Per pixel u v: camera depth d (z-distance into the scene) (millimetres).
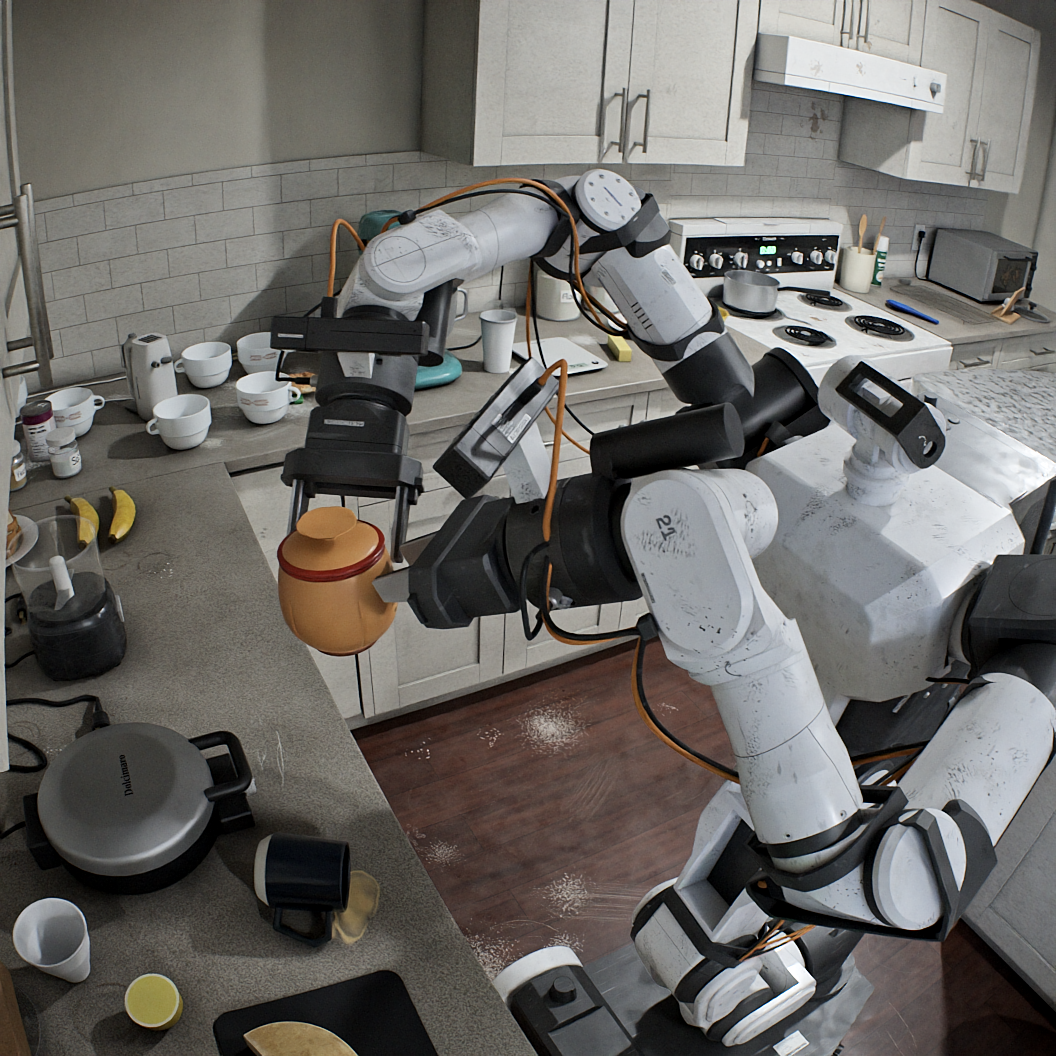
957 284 3110
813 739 482
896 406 664
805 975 1320
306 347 649
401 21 1871
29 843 751
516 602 591
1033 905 1473
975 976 1597
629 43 1850
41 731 972
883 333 2523
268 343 2001
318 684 1101
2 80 778
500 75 1753
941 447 654
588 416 2042
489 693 2419
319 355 2088
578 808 2073
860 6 2086
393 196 2114
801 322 2555
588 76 1860
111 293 1870
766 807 485
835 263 2908
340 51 1844
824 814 470
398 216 759
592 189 843
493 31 1687
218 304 2030
